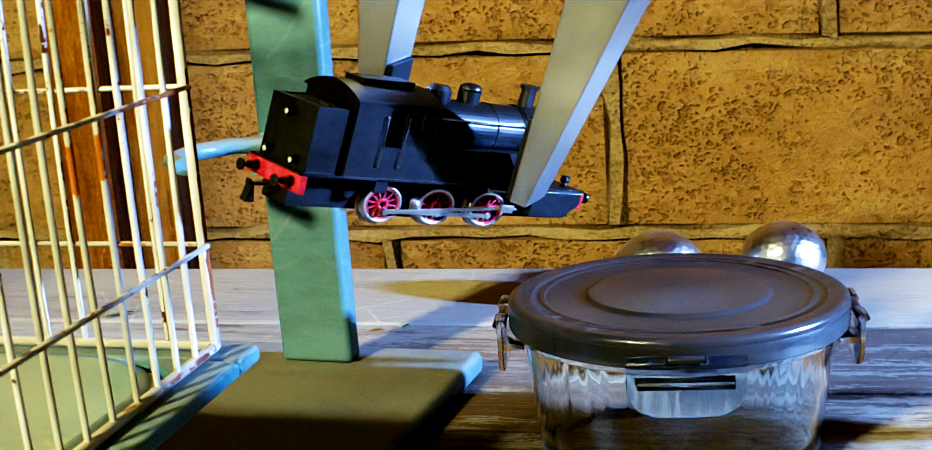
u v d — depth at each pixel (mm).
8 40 1426
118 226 1371
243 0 1368
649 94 1327
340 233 615
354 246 1429
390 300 767
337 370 625
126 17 414
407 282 801
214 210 1442
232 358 437
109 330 739
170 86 420
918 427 552
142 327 741
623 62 1322
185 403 399
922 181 1307
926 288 738
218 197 1437
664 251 714
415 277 811
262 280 821
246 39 1380
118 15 1346
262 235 1434
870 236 1327
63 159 1355
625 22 393
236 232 1436
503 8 1327
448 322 723
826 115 1304
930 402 578
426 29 1347
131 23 384
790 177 1328
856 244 1337
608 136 1352
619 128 1338
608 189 1361
